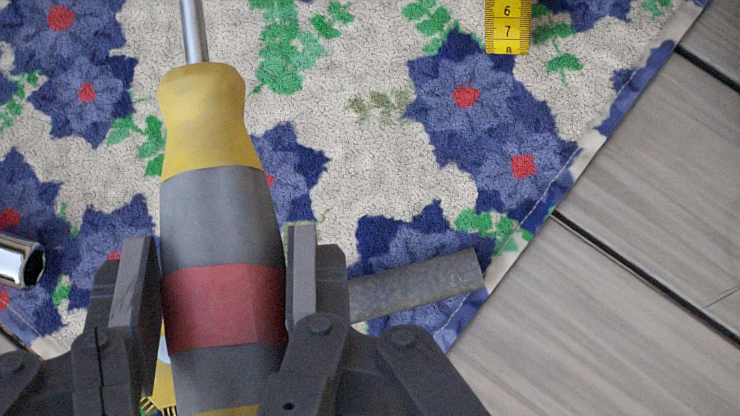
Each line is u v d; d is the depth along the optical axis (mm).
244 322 320
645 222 632
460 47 659
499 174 643
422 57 661
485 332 631
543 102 647
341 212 649
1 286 665
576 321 627
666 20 648
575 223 639
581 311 627
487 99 652
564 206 639
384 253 642
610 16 652
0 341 663
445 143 650
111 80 681
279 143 661
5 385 291
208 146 331
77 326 655
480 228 638
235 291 321
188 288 322
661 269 627
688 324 619
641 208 634
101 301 320
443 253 638
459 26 662
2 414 283
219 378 317
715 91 641
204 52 345
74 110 680
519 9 636
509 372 626
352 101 661
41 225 669
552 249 636
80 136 676
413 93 657
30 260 660
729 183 631
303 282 315
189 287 322
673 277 625
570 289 630
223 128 334
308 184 654
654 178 636
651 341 620
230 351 319
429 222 642
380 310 621
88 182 670
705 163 635
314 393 275
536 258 636
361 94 661
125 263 325
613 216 635
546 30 655
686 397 612
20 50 692
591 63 648
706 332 617
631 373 618
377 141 654
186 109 335
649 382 616
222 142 332
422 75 659
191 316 321
